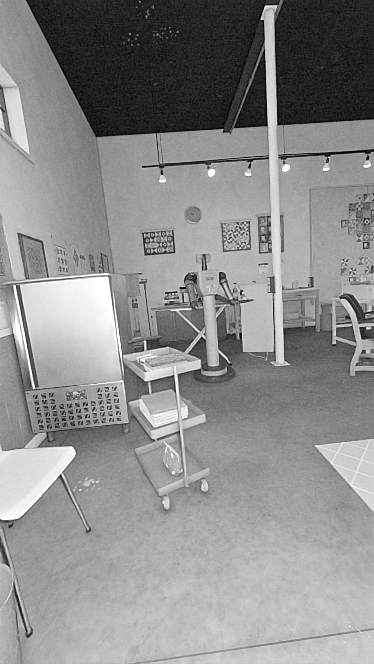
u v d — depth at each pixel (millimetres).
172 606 1062
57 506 1616
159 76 4104
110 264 5790
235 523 1400
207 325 3469
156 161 5700
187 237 5982
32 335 2060
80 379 2137
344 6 3267
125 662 914
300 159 5855
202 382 3418
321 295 6310
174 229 5939
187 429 2345
